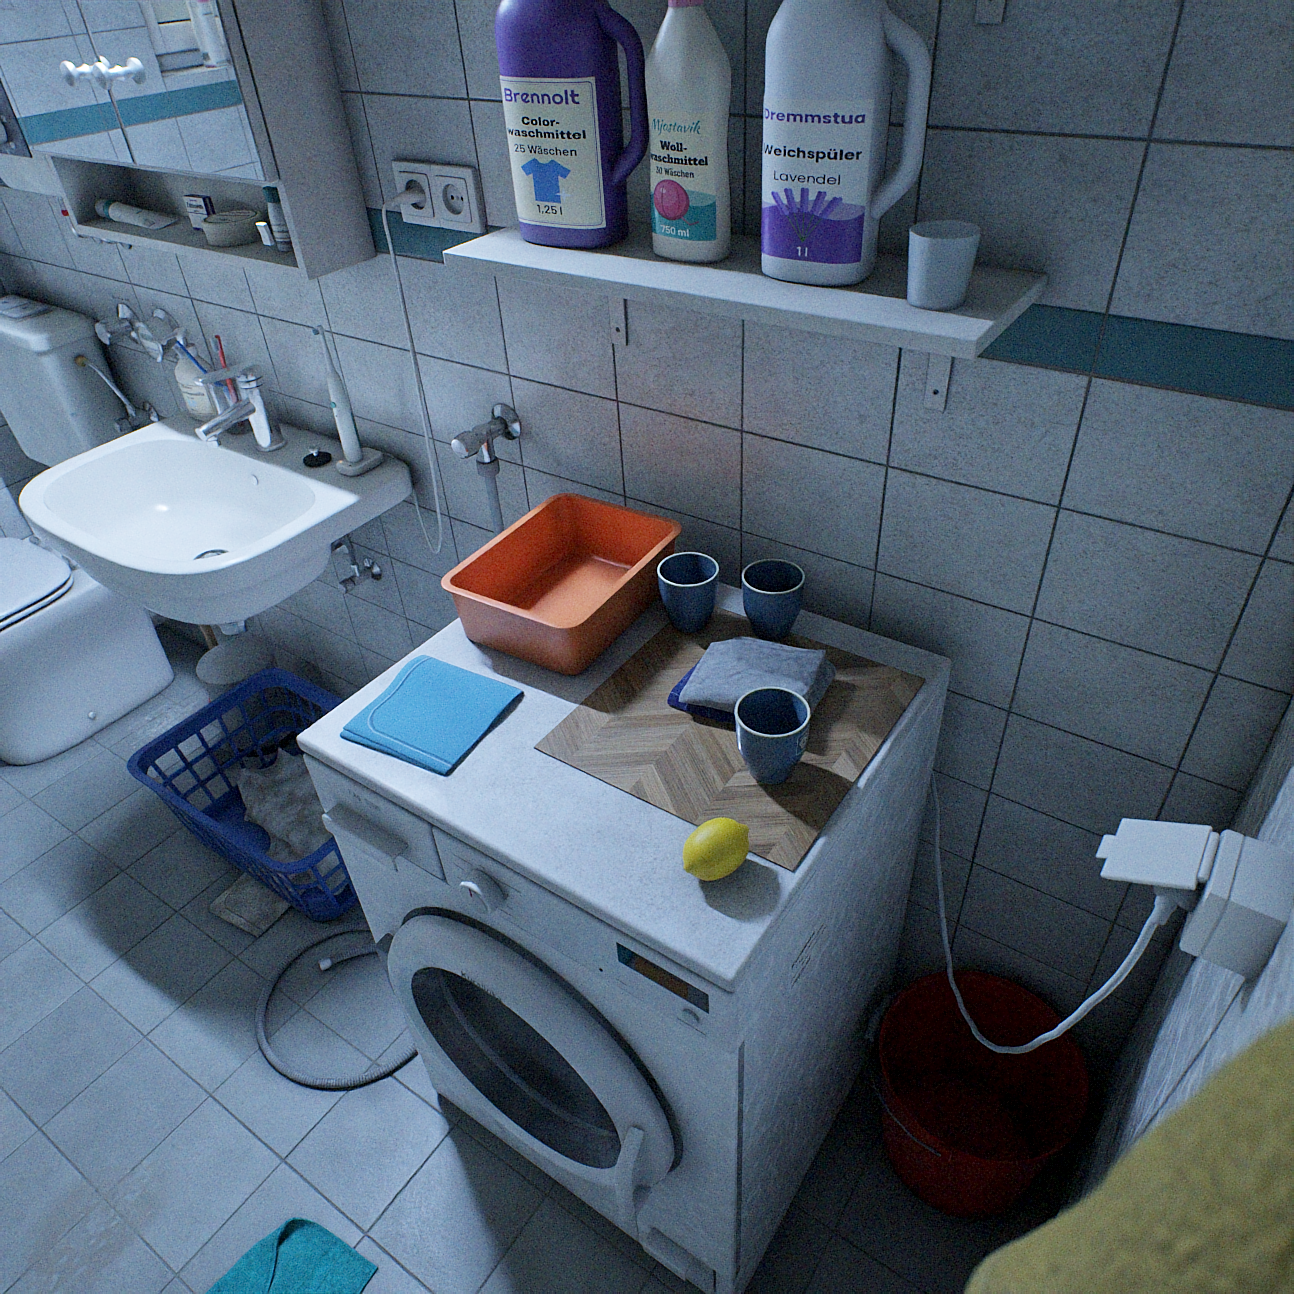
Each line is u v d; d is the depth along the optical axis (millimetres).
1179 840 651
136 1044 1738
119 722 2454
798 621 1241
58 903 2000
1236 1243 145
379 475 1629
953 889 1459
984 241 932
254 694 2228
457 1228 1466
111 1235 1481
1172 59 775
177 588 1430
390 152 1309
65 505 1699
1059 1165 1496
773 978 939
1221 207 809
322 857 1791
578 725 1099
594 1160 1214
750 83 979
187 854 2090
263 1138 1590
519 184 1046
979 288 889
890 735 1065
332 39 1262
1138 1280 171
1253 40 741
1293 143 760
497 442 1507
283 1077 1673
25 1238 1485
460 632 1258
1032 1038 1473
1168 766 1131
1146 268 865
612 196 1030
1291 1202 135
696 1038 935
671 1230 1297
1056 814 1265
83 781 2288
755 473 1246
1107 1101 1329
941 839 1415
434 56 1183
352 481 1616
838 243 883
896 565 1197
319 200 1327
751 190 1041
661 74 903
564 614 1274
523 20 938
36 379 2043
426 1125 1594
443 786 1036
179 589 1431
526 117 993
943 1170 1344
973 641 1192
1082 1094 1335
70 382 2022
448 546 1739
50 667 2237
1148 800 1171
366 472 1640
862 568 1231
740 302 895
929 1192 1422
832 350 1088
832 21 786
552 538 1365
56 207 1886
